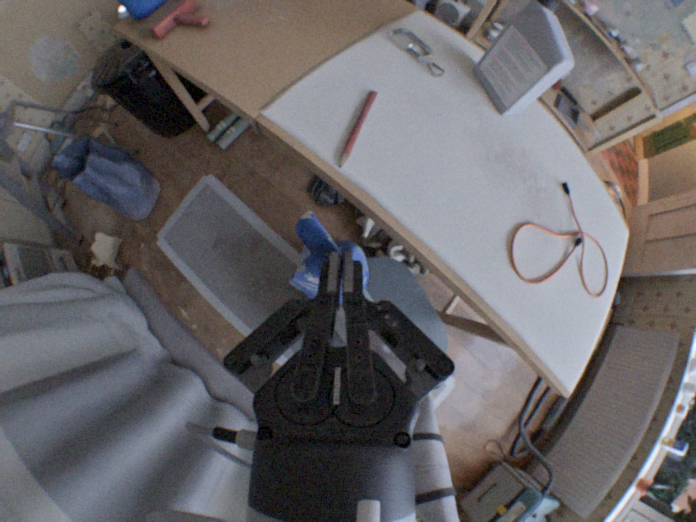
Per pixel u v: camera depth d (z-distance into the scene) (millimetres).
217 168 1080
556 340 391
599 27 513
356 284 163
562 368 388
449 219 384
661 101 564
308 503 55
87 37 610
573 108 1153
